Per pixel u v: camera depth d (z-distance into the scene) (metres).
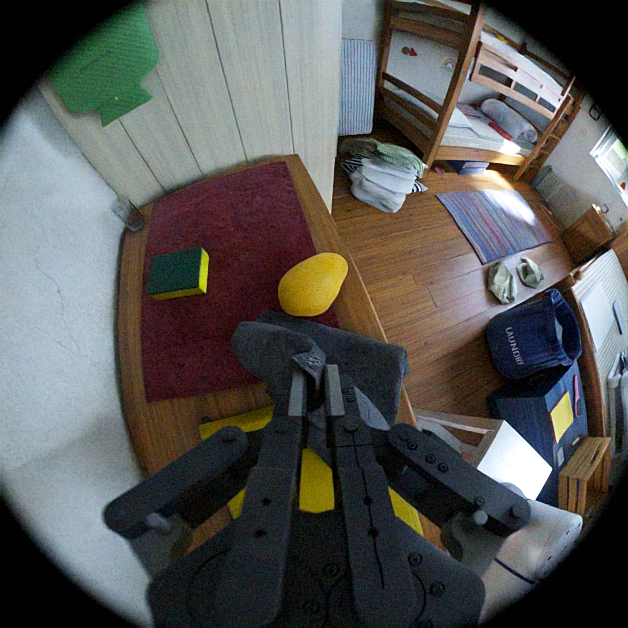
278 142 0.449
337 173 1.637
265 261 0.352
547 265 1.341
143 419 0.282
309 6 0.151
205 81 0.256
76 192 0.256
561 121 0.833
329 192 0.660
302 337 0.136
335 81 0.323
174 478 0.051
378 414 0.192
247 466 0.069
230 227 0.378
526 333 0.829
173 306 0.334
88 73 0.103
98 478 0.180
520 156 1.379
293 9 0.154
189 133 0.349
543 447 0.602
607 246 0.924
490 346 1.130
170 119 0.300
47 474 0.104
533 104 0.709
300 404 0.087
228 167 0.471
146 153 0.343
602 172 0.661
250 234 0.370
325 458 0.249
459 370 1.134
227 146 0.416
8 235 0.113
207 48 0.193
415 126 1.419
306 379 0.102
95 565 0.075
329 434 0.085
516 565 0.120
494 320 1.100
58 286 0.217
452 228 1.446
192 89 0.261
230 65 0.242
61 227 0.225
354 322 0.322
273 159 0.445
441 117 1.056
